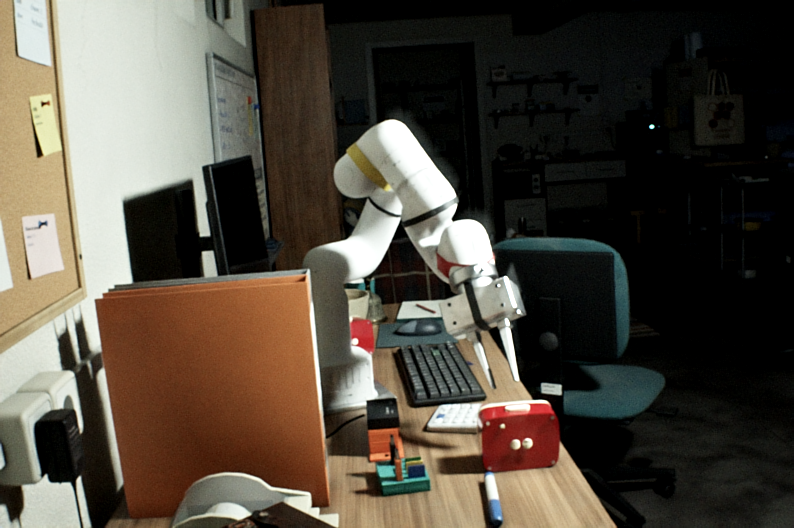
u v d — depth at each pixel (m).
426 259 1.326
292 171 3.443
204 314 1.011
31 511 0.868
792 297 4.969
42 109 0.972
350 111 5.751
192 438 1.038
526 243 2.188
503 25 7.674
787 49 7.853
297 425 1.044
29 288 0.903
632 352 4.112
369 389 1.465
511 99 7.802
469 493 1.078
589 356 2.154
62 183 1.037
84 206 1.157
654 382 2.391
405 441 1.281
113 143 1.323
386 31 7.627
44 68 0.986
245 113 2.915
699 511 2.381
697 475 2.632
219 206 1.323
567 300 2.148
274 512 0.804
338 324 1.467
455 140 9.778
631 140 7.542
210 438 1.039
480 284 1.225
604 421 2.231
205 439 1.039
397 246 4.384
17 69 0.897
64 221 1.036
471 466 1.166
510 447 1.131
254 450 1.046
